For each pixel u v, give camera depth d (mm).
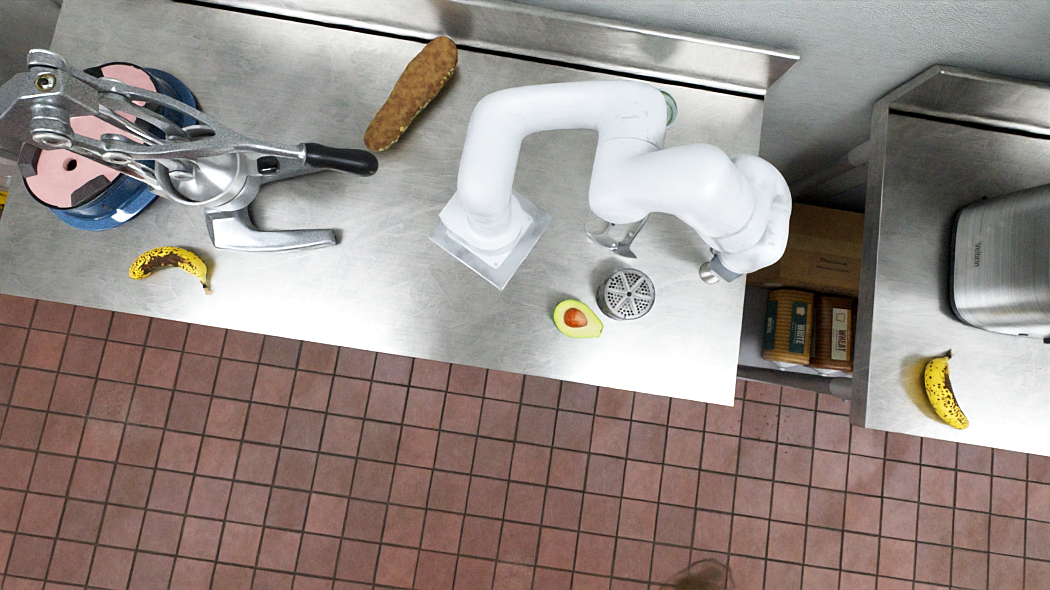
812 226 1310
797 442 1701
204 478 1614
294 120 856
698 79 890
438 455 1651
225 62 863
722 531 1659
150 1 871
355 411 1656
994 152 879
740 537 1659
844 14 718
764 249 566
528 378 1691
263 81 862
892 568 1667
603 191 483
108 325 1657
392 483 1638
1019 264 729
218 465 1620
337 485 1628
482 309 832
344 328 820
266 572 1590
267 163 647
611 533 1644
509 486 1648
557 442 1670
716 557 1649
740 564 1649
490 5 782
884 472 1702
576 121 550
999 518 1699
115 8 867
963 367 833
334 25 879
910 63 802
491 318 831
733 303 850
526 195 857
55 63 438
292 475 1626
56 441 1609
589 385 1696
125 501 1597
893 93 873
